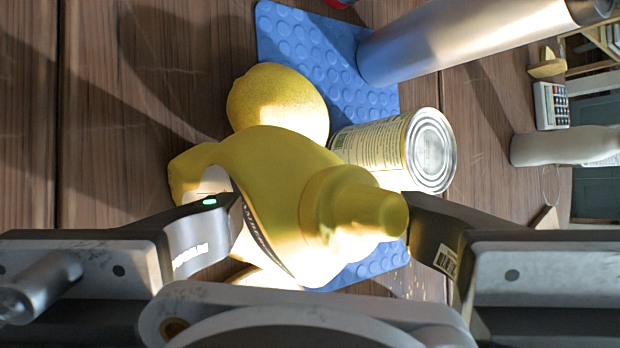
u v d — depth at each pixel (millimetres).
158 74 252
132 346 67
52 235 78
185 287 54
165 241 79
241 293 53
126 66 239
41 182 207
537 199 662
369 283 372
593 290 65
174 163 226
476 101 537
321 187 124
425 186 274
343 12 371
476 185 523
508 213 584
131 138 238
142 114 244
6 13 201
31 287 61
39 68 209
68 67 219
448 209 114
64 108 217
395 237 115
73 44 221
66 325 67
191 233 117
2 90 198
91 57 226
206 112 272
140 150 241
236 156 146
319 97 254
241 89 238
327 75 348
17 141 201
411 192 136
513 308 67
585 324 62
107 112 230
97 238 75
